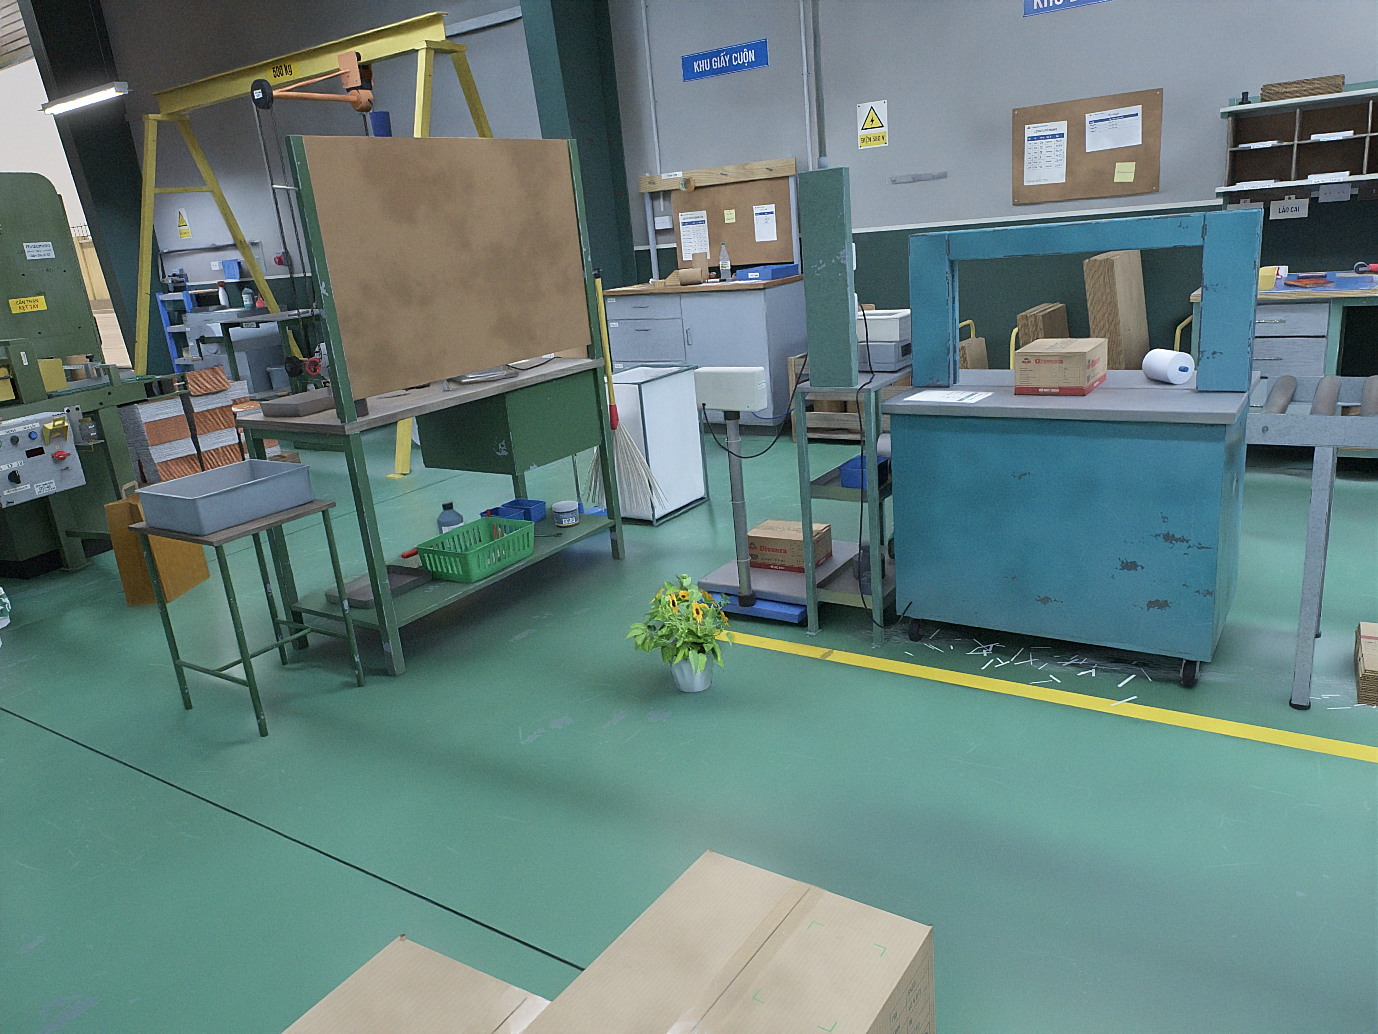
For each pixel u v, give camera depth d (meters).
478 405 3.529
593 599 3.629
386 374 3.011
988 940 1.794
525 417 3.538
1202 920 1.792
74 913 2.118
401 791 2.471
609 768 2.485
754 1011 1.193
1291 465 4.430
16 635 3.830
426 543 3.529
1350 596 3.054
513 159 3.368
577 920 1.948
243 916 2.056
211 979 1.883
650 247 6.594
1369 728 2.342
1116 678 2.690
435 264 3.130
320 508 2.887
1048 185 5.151
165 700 3.124
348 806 2.427
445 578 3.460
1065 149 5.056
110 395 4.227
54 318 4.570
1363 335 4.593
